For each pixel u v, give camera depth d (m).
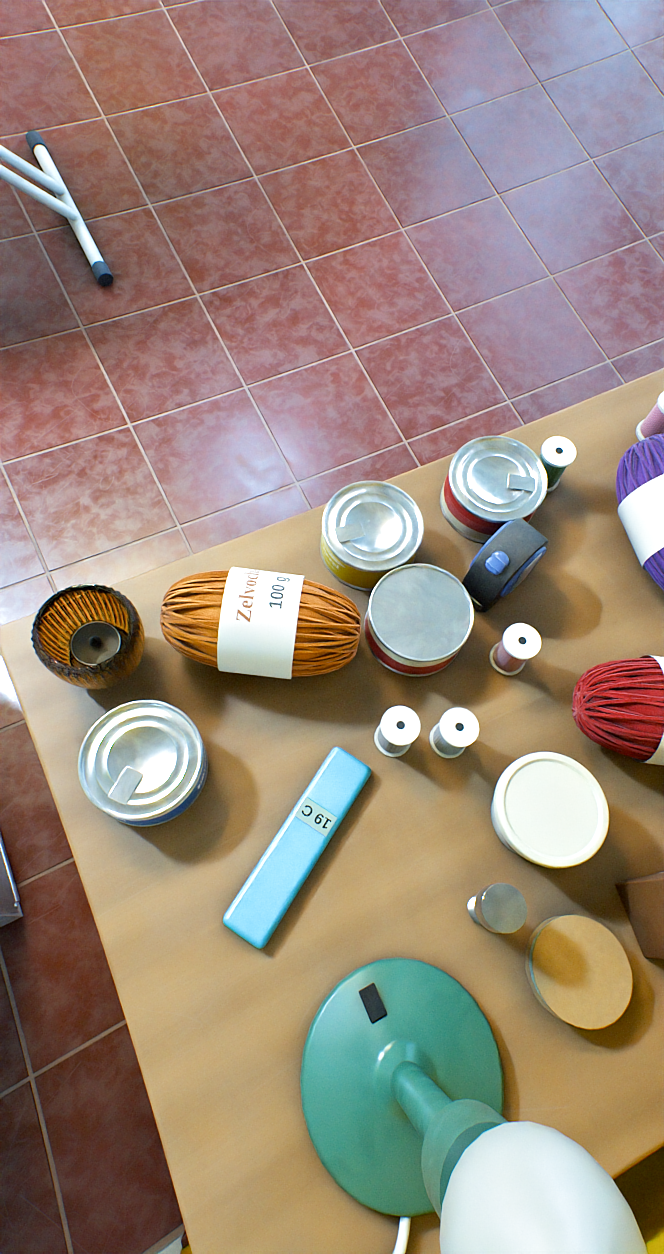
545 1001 0.540
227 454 1.583
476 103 1.995
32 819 1.294
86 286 1.701
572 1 2.135
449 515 0.684
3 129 1.827
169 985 0.540
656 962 0.573
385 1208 0.497
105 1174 1.139
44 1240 1.113
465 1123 0.313
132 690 0.612
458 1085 0.515
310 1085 0.514
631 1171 0.641
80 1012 1.202
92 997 1.209
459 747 0.585
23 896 1.252
